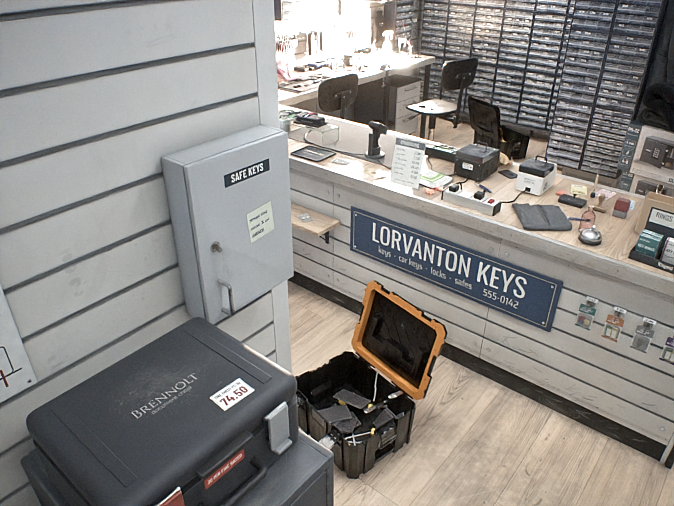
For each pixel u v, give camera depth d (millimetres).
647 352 1985
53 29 774
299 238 3040
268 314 1405
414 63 4911
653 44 3807
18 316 877
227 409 828
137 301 1061
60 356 964
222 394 854
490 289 2328
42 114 803
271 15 1084
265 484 897
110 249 976
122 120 909
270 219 1167
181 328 999
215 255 1075
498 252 2238
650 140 3842
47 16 762
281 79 4287
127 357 931
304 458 943
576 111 4319
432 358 2082
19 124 782
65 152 850
